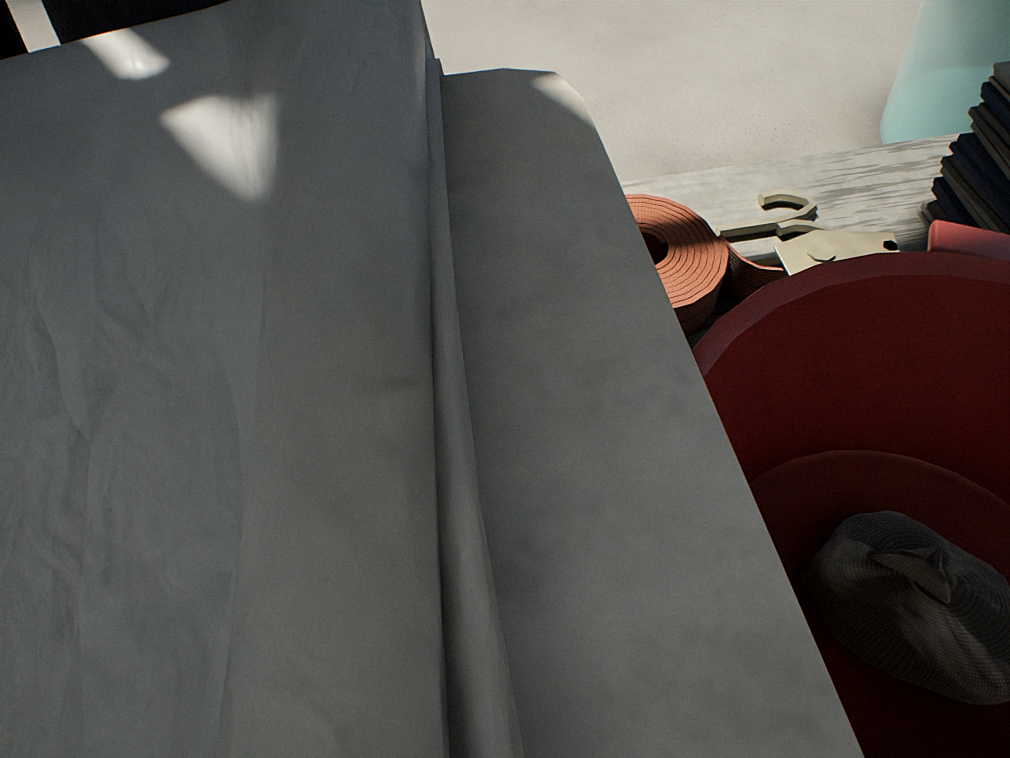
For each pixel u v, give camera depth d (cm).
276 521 23.1
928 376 43.9
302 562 22.4
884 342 42.8
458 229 39.2
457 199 40.4
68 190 39.6
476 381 34.2
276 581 22.1
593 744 26.2
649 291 37.0
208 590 28.9
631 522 30.5
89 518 30.5
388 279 29.2
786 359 41.8
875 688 40.3
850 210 59.3
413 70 39.0
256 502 23.7
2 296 36.0
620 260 38.0
